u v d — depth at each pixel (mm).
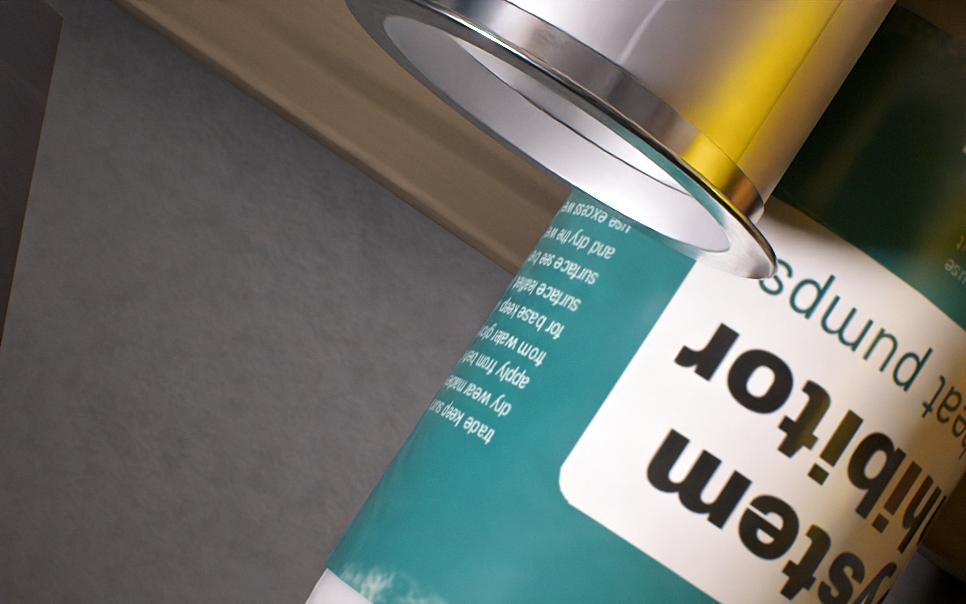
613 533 322
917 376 329
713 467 322
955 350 331
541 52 261
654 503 322
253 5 414
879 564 337
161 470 432
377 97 416
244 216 435
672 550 321
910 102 328
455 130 418
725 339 325
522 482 327
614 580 321
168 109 434
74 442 430
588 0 262
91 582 430
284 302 436
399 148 417
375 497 348
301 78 415
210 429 434
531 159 311
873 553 335
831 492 327
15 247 55
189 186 434
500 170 419
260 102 428
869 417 327
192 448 433
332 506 437
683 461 322
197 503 433
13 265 54
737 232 271
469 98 307
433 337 440
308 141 437
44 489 429
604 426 325
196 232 434
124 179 432
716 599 322
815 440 325
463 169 418
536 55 261
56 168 431
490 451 332
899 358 327
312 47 415
